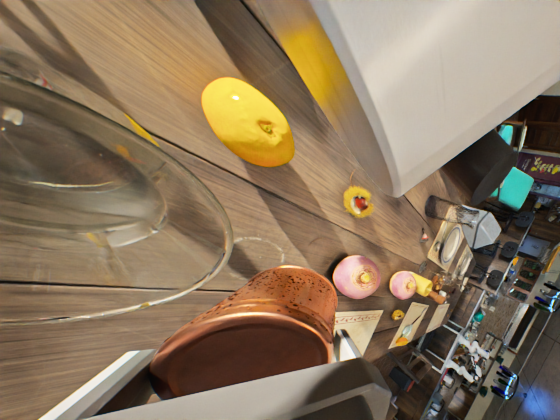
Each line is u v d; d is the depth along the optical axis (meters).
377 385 0.091
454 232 1.000
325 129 0.293
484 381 6.507
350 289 0.403
